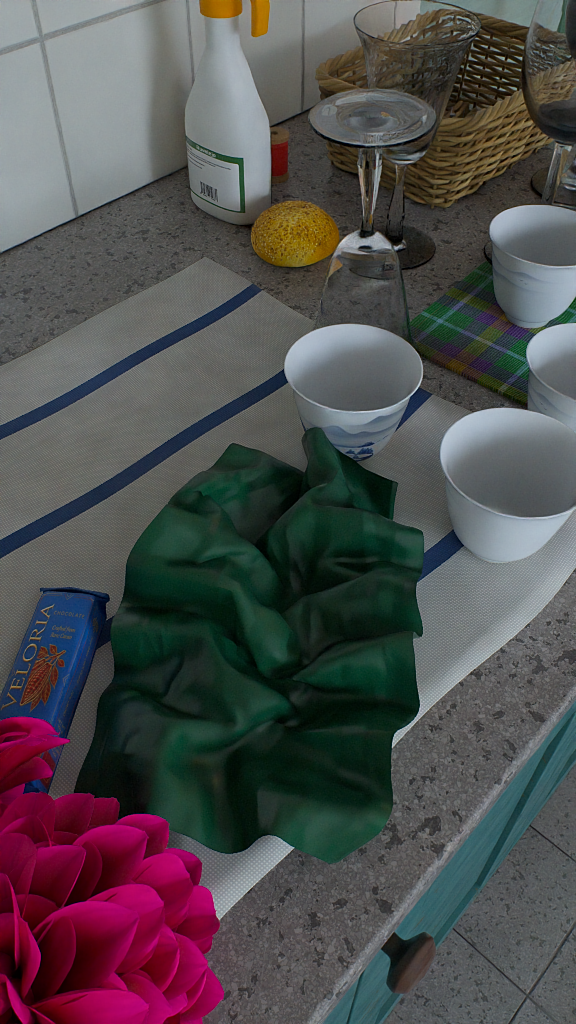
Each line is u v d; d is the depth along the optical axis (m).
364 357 0.540
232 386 0.597
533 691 0.436
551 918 1.199
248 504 0.493
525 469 0.492
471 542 0.466
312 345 0.527
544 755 0.793
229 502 0.486
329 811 0.364
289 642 0.430
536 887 1.227
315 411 0.492
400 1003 1.128
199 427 0.569
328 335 0.530
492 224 0.608
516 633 0.458
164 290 0.675
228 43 0.651
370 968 0.544
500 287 0.614
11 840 0.248
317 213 0.693
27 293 0.675
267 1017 0.338
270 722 0.418
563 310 0.619
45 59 0.651
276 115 0.870
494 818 0.759
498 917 1.200
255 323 0.646
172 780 0.373
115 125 0.730
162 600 0.445
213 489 0.475
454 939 1.181
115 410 0.580
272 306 0.661
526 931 1.188
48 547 0.499
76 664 0.422
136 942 0.267
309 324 0.645
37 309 0.660
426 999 1.131
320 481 0.486
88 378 0.602
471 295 0.667
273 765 0.398
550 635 0.459
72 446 0.556
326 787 0.381
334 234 0.698
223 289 0.676
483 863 0.986
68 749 0.413
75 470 0.541
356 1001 0.595
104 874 0.282
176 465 0.544
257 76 0.822
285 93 0.863
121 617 0.430
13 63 0.633
